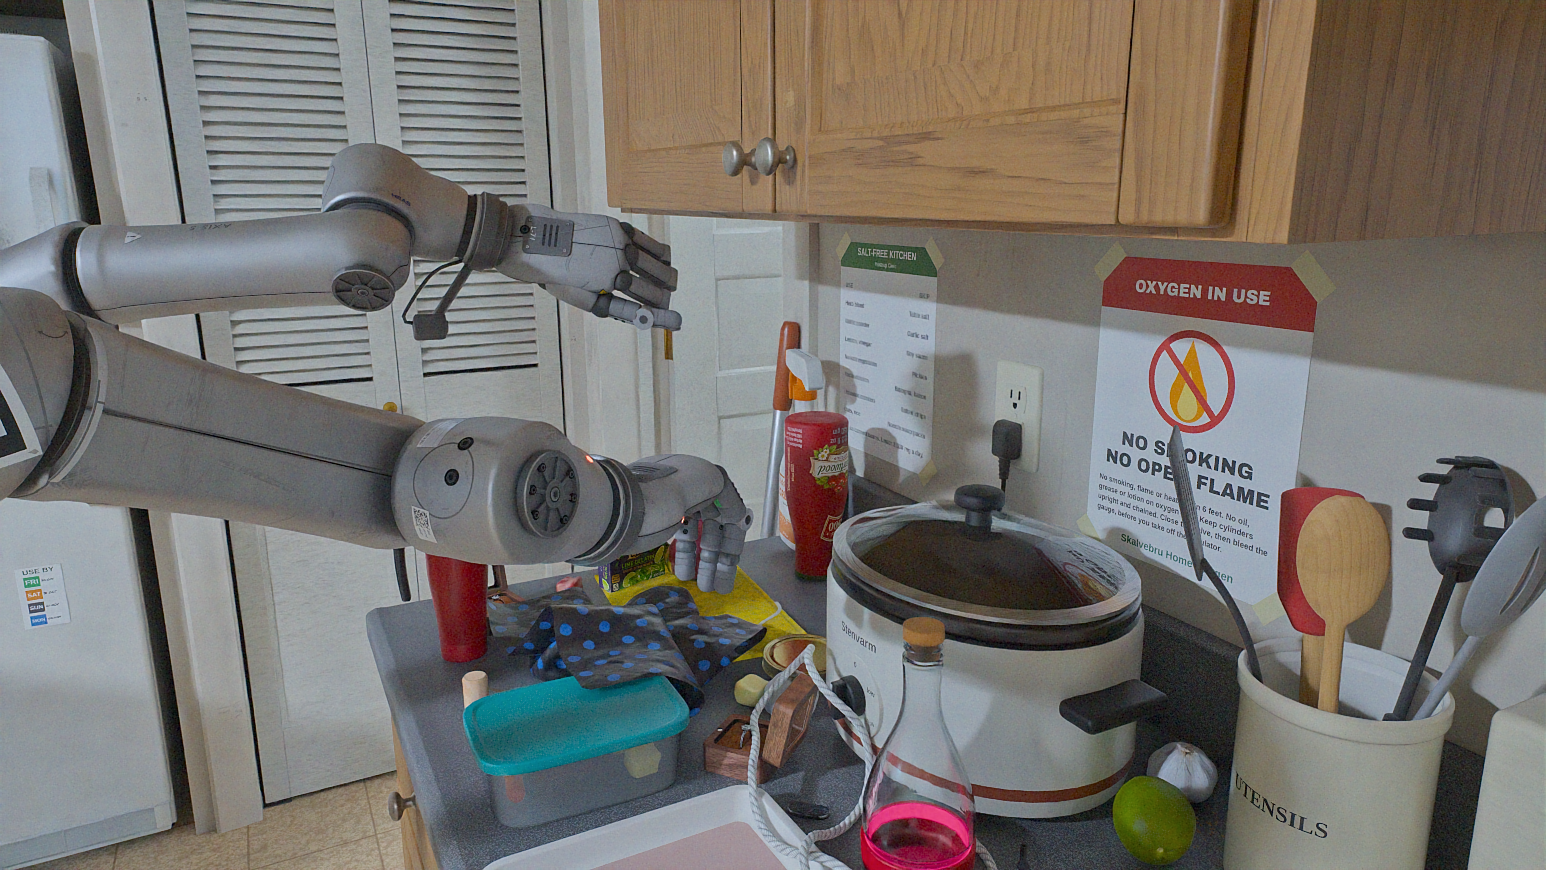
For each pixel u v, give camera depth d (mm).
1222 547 867
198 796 2258
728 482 691
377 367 2273
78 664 2051
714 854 746
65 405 356
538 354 2437
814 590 1246
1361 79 457
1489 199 521
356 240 741
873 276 1298
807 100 776
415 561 2418
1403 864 650
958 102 629
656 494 611
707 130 958
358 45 2127
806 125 782
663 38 1012
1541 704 627
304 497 466
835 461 1229
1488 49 494
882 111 702
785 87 803
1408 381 715
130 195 1958
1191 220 477
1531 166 531
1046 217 561
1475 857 640
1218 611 880
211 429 424
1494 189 521
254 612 2260
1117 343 945
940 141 637
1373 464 744
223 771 2253
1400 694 694
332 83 2140
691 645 1018
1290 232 456
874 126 711
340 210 757
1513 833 619
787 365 1383
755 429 2524
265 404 446
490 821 795
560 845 730
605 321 2320
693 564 742
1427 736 627
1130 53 511
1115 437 961
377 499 504
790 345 1440
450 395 2360
